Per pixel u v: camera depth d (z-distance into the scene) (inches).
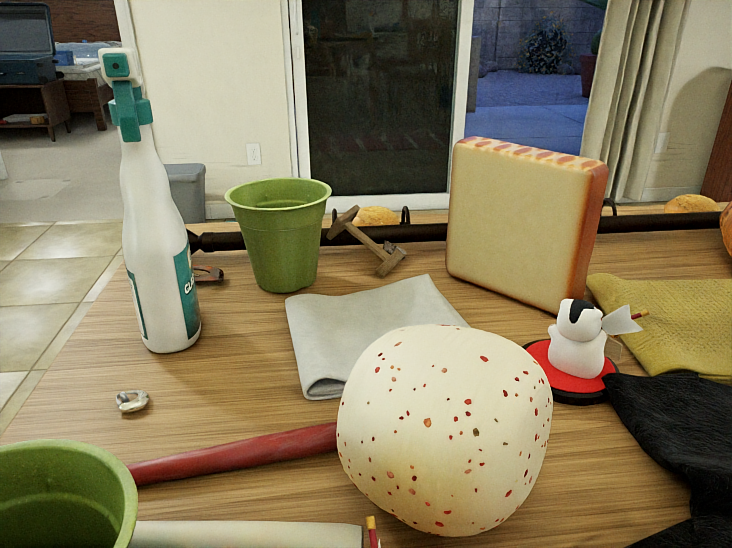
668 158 124.45
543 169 21.04
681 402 17.34
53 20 255.70
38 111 194.19
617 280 24.37
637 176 120.28
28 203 127.46
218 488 14.88
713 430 16.21
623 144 118.99
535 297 23.15
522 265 23.09
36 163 159.49
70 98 194.68
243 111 109.36
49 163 159.49
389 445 11.64
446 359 12.09
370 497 12.59
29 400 18.19
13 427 17.03
